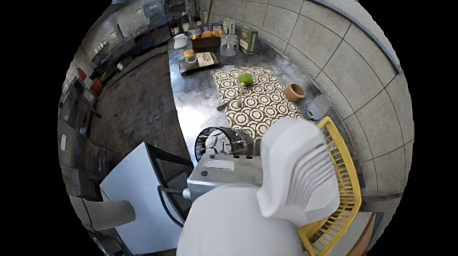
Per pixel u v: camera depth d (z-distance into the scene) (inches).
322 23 6.93
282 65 19.84
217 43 21.82
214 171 3.45
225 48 18.97
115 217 3.88
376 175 6.02
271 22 15.46
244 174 3.38
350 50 5.97
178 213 9.35
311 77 16.13
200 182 2.82
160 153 15.45
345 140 12.56
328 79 12.86
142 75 64.80
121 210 5.55
